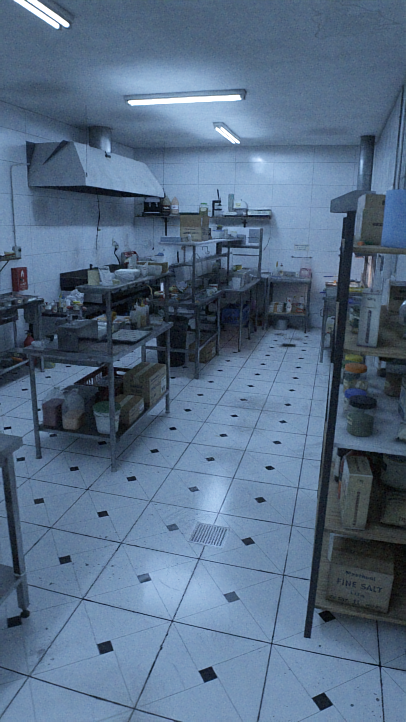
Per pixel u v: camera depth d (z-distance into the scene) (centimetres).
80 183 552.0
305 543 270.1
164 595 229.6
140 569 247.1
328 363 626.7
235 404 478.9
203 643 202.5
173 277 890.4
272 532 279.7
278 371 588.6
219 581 239.8
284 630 209.9
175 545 266.8
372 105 500.1
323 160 772.5
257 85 442.7
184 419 440.0
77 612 217.5
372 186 761.9
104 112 566.2
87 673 186.5
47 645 198.8
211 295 592.6
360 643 202.7
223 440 399.0
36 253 601.8
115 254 818.8
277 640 204.5
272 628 210.9
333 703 175.3
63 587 232.7
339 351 171.5
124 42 338.6
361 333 176.4
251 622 214.2
